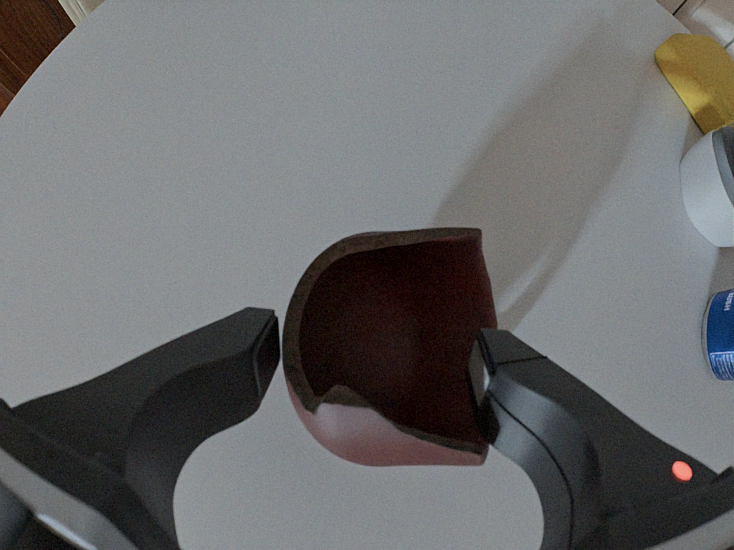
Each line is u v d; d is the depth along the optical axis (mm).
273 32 180
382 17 187
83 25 182
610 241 166
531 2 207
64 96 165
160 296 145
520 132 175
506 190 166
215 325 82
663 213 174
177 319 144
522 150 172
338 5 188
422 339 141
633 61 205
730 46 256
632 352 154
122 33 178
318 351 118
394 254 125
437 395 127
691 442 144
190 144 161
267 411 139
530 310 155
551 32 199
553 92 184
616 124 185
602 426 54
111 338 139
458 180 165
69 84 168
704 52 179
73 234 148
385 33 184
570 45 198
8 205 147
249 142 163
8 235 144
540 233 163
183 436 66
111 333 140
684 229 173
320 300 118
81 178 154
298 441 137
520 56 189
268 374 88
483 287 125
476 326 130
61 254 145
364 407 74
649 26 228
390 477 136
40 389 129
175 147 160
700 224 167
